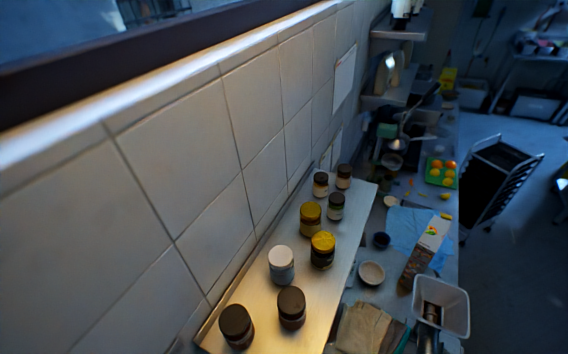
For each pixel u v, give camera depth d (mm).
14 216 232
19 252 242
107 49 323
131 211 339
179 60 420
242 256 673
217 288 598
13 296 247
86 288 311
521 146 3449
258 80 526
